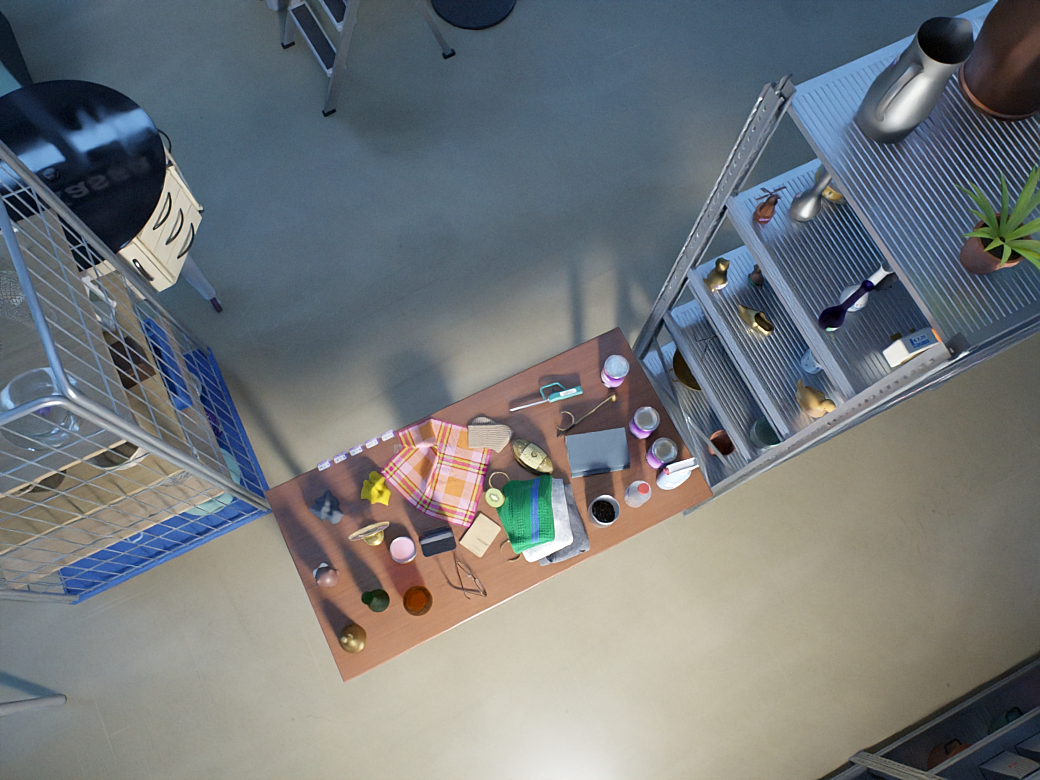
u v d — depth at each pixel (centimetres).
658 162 373.0
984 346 189.5
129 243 260.3
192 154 369.5
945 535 328.5
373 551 238.8
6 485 191.3
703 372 252.6
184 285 351.9
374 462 246.1
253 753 301.3
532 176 369.8
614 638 315.0
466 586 236.6
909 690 311.8
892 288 193.1
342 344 345.9
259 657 310.6
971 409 343.3
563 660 312.4
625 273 357.4
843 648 315.6
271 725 304.1
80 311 203.5
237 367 342.2
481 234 361.3
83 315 203.3
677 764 303.1
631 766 302.6
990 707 299.4
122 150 266.9
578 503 243.9
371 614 233.9
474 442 247.8
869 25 396.1
